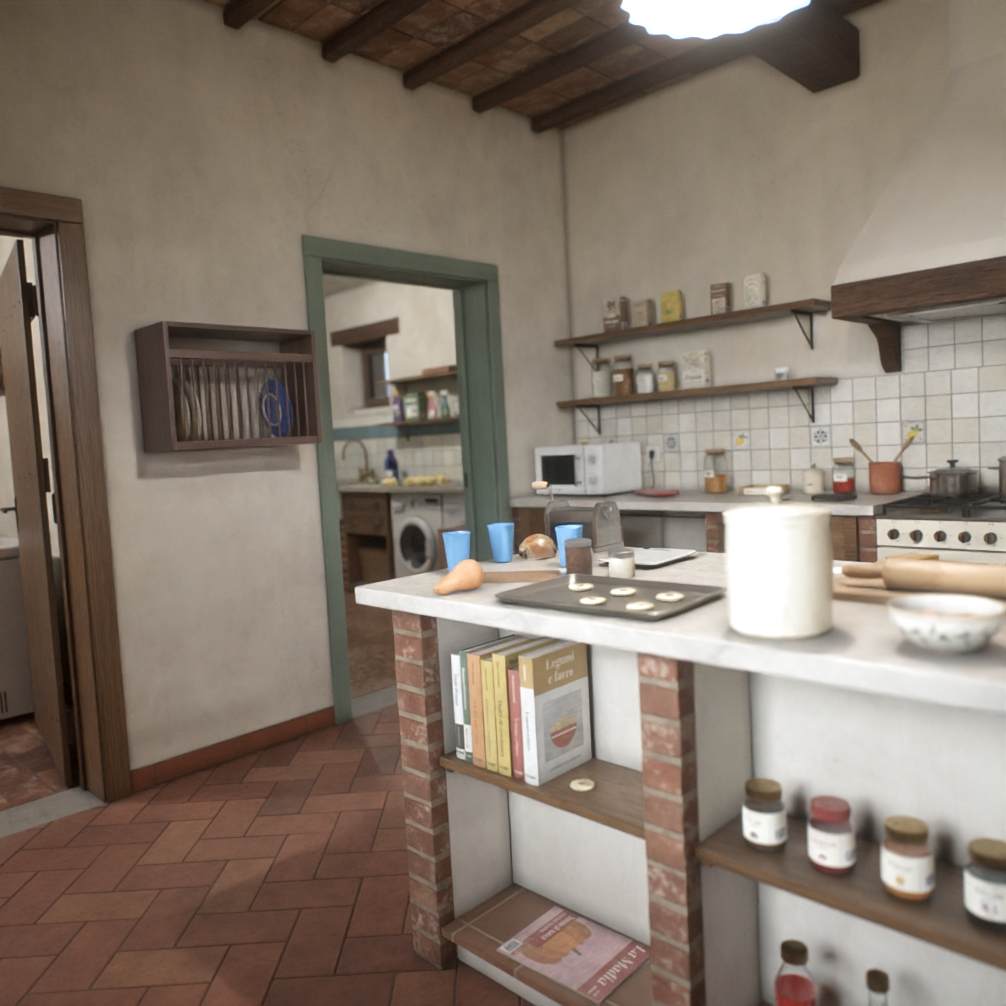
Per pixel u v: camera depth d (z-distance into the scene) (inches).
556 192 186.56
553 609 61.24
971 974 52.90
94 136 115.37
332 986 74.24
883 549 121.84
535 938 72.82
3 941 84.11
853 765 57.18
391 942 80.31
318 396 130.29
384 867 94.67
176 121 123.73
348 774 122.13
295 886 91.61
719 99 159.89
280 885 92.00
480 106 166.05
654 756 56.68
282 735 136.88
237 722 131.38
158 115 121.78
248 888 91.74
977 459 133.24
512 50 148.35
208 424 117.72
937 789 53.41
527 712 67.72
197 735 126.63
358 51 145.55
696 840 56.61
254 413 133.19
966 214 114.85
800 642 48.23
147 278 120.76
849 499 132.90
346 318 304.52
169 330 116.90
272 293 135.39
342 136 145.05
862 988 58.07
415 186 157.01
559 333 187.60
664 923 57.08
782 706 60.56
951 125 120.25
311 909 86.83
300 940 81.45
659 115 169.48
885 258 121.26
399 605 71.44
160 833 106.49
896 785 55.23
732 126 158.47
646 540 172.12
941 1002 54.35
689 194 166.17
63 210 111.96
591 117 181.48
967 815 52.27
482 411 173.88
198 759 126.46
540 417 183.09
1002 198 112.08
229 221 129.91
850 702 56.96
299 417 133.68
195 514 126.20
